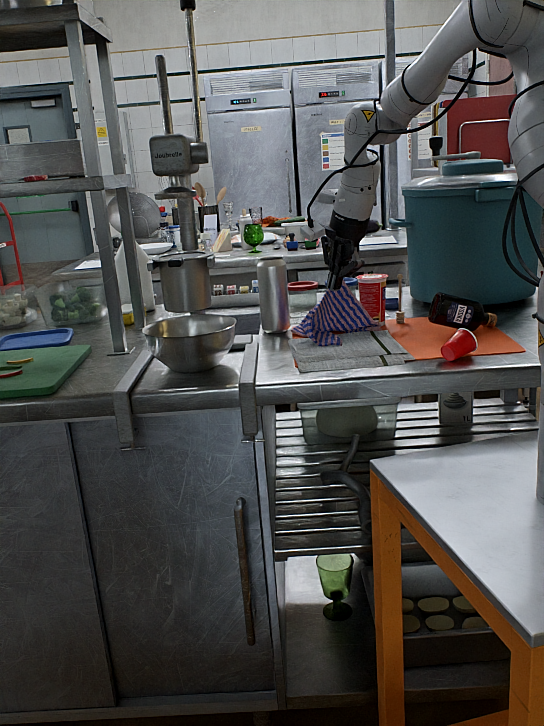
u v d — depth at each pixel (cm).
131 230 157.4
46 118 645.9
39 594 133.0
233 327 125.5
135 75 623.7
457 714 155.4
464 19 92.9
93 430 125.0
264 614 136.5
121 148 152.7
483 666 142.5
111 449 126.1
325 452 170.5
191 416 123.9
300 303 179.4
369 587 155.5
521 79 92.9
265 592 134.9
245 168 562.6
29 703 140.9
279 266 144.9
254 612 135.5
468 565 78.7
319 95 544.4
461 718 154.3
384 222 581.7
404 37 611.4
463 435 175.4
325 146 556.5
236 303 181.5
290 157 559.5
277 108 554.5
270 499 130.7
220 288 183.0
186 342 119.3
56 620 134.7
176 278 121.0
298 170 563.7
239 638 138.4
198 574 133.9
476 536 84.4
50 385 119.5
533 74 90.2
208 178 650.2
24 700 140.7
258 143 556.6
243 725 157.1
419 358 122.2
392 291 185.5
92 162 131.8
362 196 124.8
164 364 126.2
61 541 129.3
